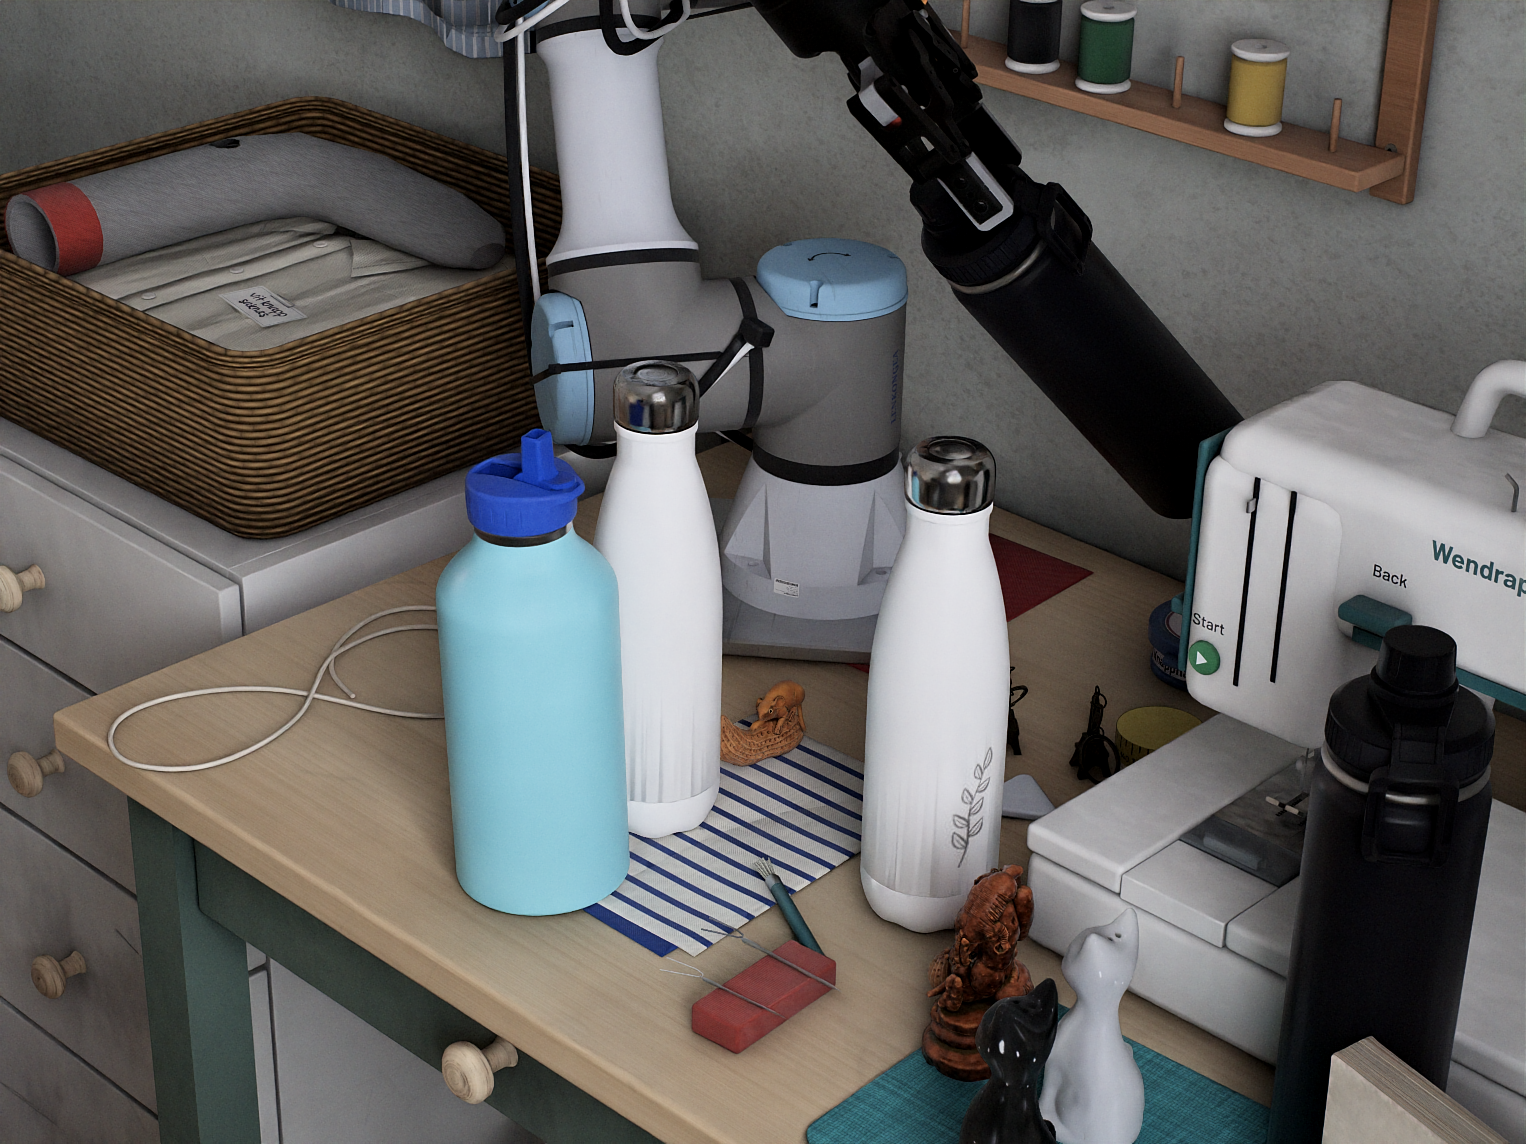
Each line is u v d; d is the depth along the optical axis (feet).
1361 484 4.139
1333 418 4.300
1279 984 4.294
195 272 6.558
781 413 5.463
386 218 6.598
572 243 5.362
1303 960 3.909
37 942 6.896
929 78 4.611
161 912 5.431
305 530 5.999
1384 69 5.158
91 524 6.056
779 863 4.871
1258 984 4.320
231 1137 5.687
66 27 8.308
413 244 6.555
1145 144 5.653
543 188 6.735
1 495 6.301
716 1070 4.355
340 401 5.906
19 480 6.229
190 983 5.462
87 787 6.452
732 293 5.414
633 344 5.319
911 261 6.207
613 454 5.420
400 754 5.181
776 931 4.696
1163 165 5.638
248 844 4.924
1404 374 5.392
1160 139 5.623
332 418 5.908
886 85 4.487
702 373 5.355
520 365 6.277
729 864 4.868
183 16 7.868
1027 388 6.084
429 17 6.840
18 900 6.896
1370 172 5.107
